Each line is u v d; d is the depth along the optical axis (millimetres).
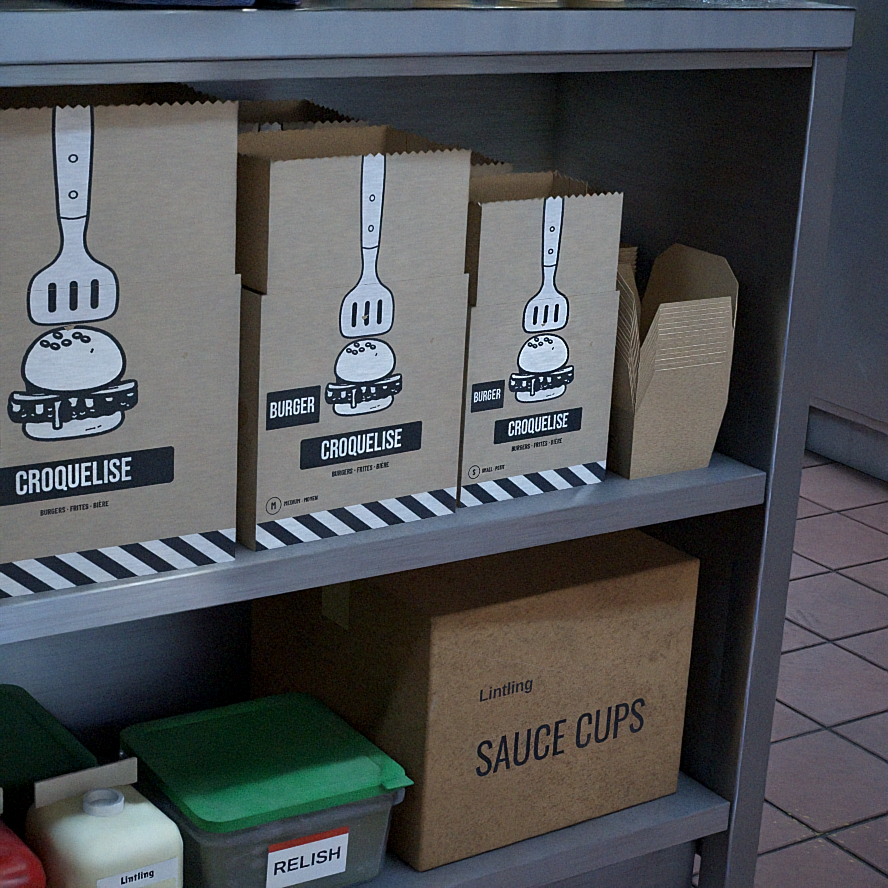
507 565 1721
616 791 1783
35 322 1311
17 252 1289
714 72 1723
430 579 1679
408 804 1666
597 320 1621
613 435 1687
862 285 3247
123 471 1379
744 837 1843
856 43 3188
